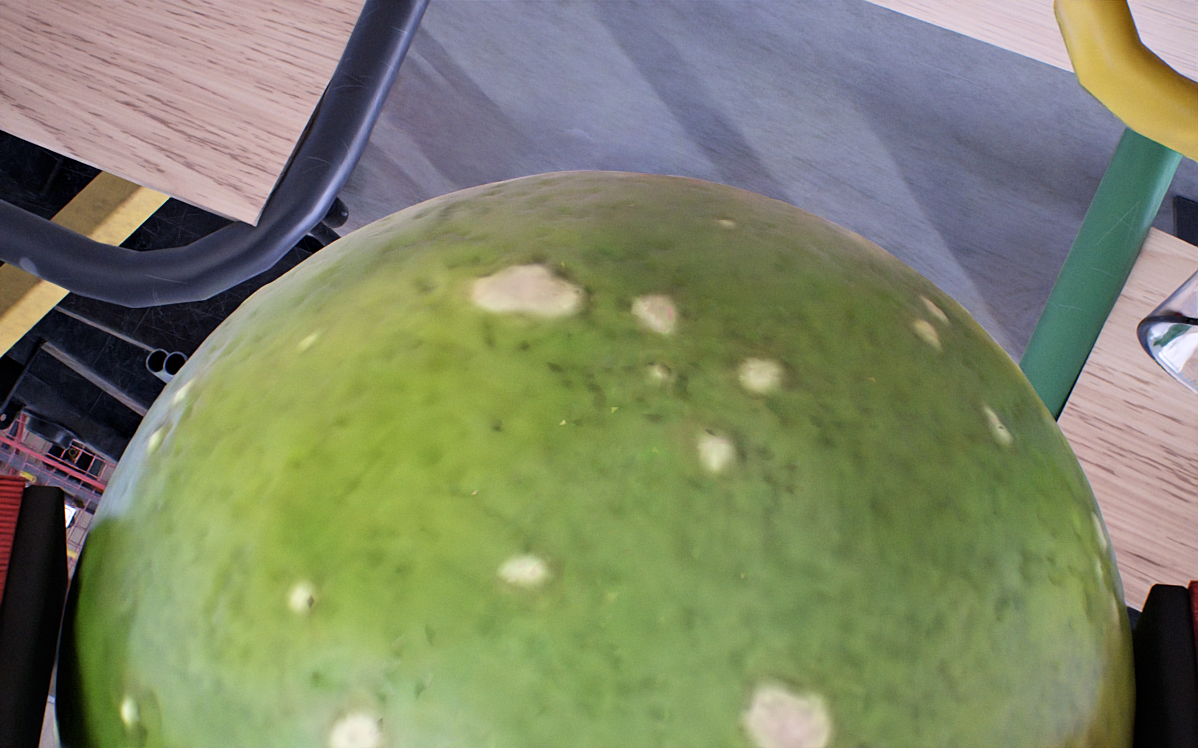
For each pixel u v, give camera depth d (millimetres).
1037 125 3362
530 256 146
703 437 138
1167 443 1039
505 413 139
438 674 135
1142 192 1045
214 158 1187
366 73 1166
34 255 1205
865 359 144
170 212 4168
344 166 1169
